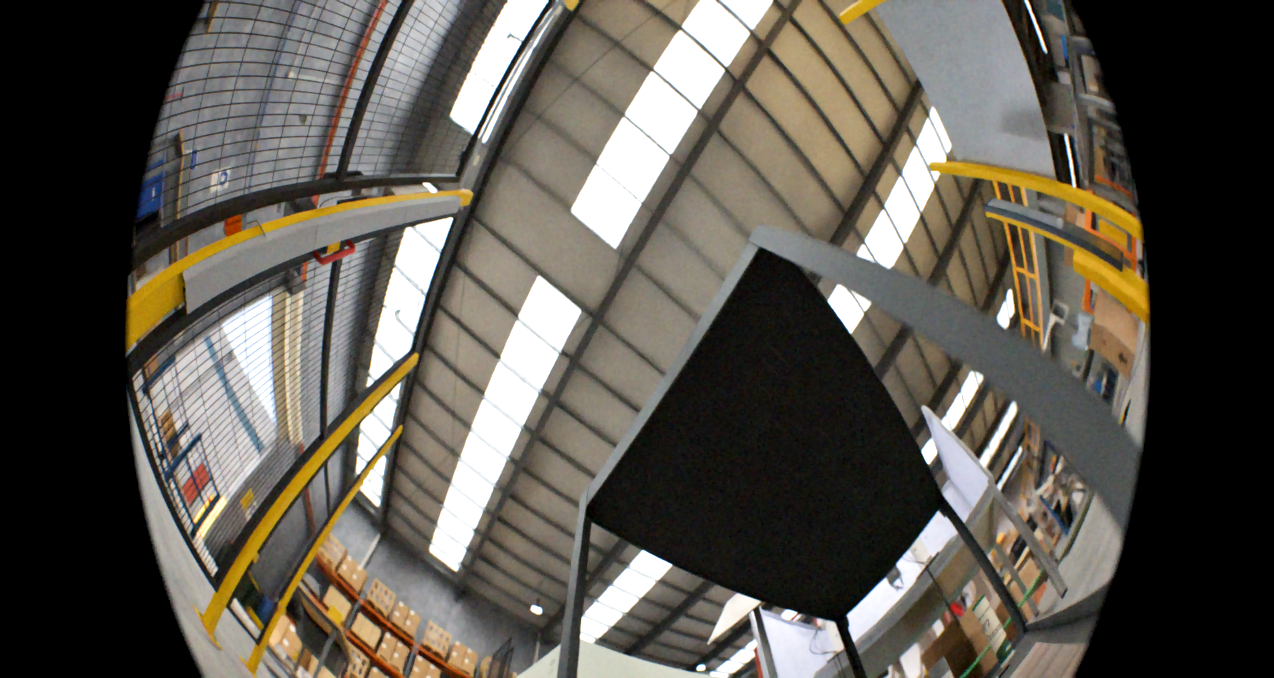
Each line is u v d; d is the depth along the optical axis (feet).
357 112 1.916
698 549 2.295
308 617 4.994
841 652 4.060
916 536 2.616
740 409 1.919
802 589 2.616
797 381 1.876
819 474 2.124
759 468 2.068
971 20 1.567
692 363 1.819
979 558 1.669
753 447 2.010
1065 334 8.745
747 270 1.668
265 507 1.705
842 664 3.892
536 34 4.276
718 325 1.756
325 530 3.510
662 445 1.979
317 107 10.472
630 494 2.095
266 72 4.940
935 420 4.663
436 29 17.316
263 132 6.756
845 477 2.158
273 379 14.286
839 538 2.401
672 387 1.861
